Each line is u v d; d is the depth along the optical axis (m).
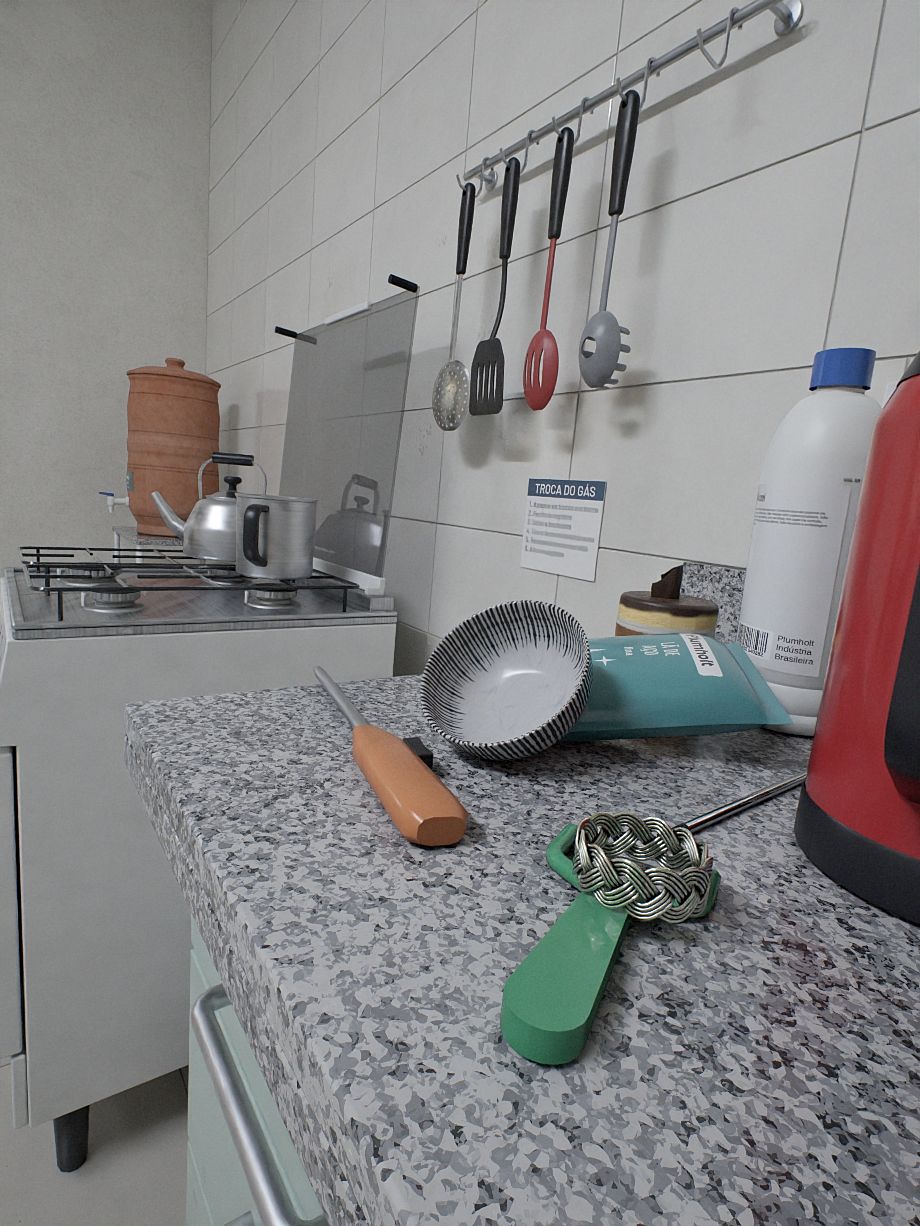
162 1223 0.937
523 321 0.965
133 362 2.237
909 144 0.558
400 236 1.240
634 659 0.428
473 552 1.083
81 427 2.188
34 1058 0.906
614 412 0.830
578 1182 0.148
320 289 1.541
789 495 0.452
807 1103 0.173
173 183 2.203
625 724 0.401
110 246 2.138
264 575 1.045
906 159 0.560
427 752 0.347
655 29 0.765
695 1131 0.163
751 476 0.683
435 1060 0.177
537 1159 0.152
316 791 0.326
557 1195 0.145
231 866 0.257
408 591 1.256
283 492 1.777
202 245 2.287
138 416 1.867
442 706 0.412
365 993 0.198
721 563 0.714
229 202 2.082
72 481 2.203
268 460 1.864
